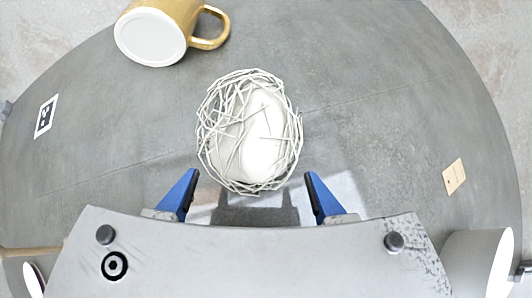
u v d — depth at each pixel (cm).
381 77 18.5
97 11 18.3
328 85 17.7
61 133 15.4
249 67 18.1
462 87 19.6
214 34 19.9
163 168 14.7
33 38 12.7
